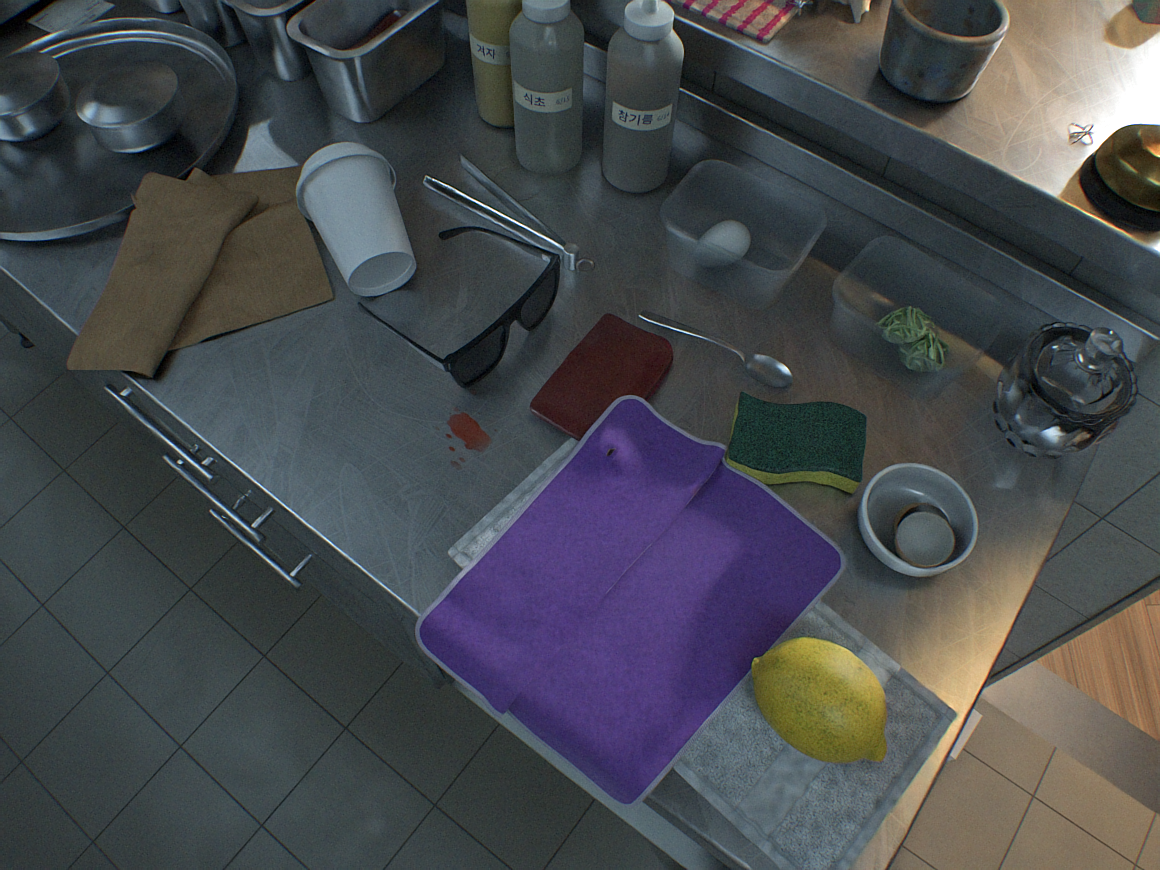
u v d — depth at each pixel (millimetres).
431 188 842
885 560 636
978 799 1358
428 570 651
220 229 783
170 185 813
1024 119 704
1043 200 665
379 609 1002
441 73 943
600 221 833
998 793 1363
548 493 680
